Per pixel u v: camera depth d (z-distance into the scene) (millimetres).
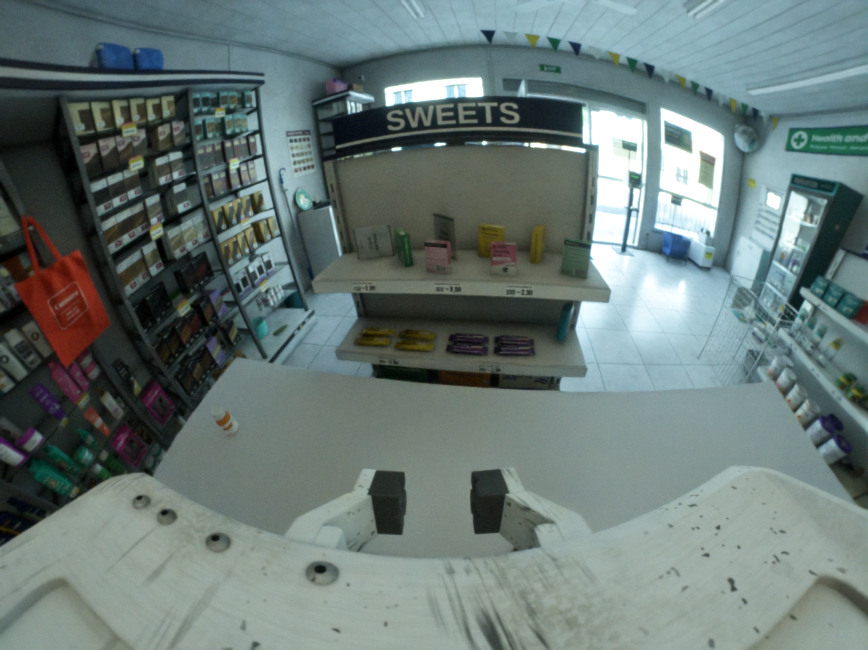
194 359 1218
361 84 2791
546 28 1452
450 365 763
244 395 640
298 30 1210
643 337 1826
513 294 598
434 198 696
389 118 571
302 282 2888
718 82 980
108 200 504
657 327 1900
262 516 375
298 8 863
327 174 682
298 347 2123
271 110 1816
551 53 2047
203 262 1239
